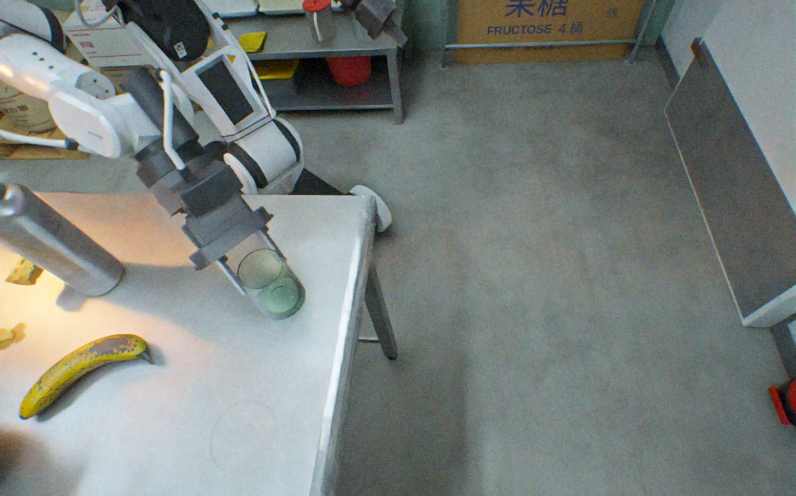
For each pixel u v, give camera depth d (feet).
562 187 5.581
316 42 5.703
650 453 3.808
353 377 4.459
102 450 1.749
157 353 1.969
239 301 2.081
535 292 4.792
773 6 4.007
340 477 3.946
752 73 4.271
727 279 4.564
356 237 2.226
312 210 2.358
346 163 6.212
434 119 6.555
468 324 4.660
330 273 2.120
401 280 5.046
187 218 1.777
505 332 4.568
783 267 3.792
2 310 2.190
